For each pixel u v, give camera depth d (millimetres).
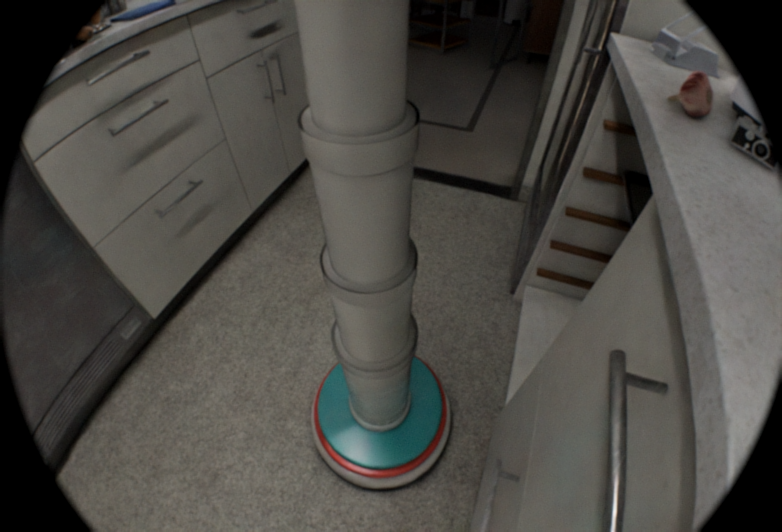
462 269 1422
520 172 1599
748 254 215
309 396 1074
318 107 289
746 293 192
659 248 307
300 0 229
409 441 850
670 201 267
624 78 474
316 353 1171
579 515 298
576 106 1242
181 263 1185
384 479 844
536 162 1539
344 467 839
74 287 828
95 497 836
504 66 3035
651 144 331
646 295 310
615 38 586
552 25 2799
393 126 305
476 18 4326
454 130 2190
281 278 1384
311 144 305
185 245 1181
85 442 939
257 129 1364
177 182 1074
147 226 1011
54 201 736
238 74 1174
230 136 1237
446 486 911
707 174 281
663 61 512
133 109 853
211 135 1150
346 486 909
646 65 485
